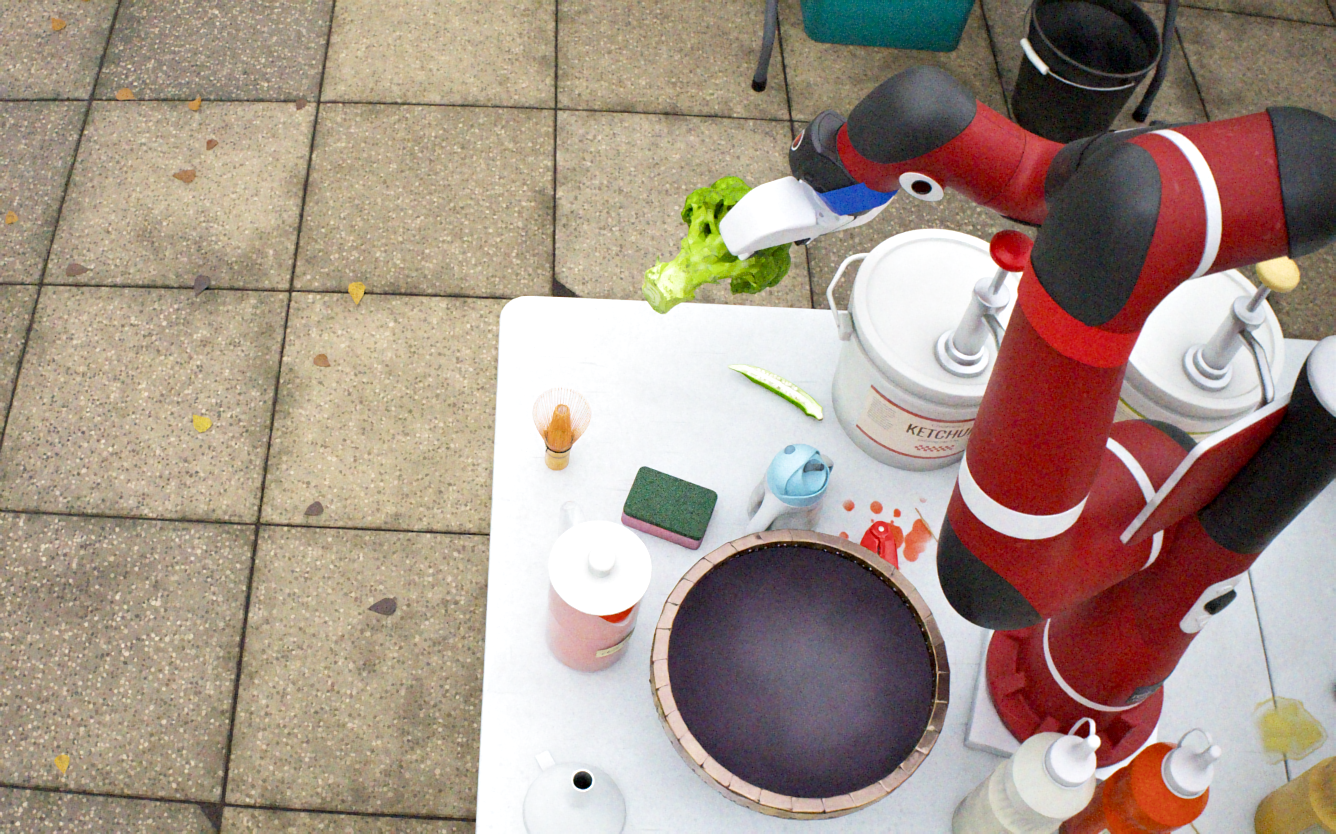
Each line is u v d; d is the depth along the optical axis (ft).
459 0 10.131
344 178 9.259
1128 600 4.075
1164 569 3.861
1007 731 4.674
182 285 8.845
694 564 4.595
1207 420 4.745
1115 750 4.584
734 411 5.432
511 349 5.602
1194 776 3.804
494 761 4.744
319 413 8.330
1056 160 3.854
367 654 7.546
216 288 8.841
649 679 4.466
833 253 8.862
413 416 8.305
